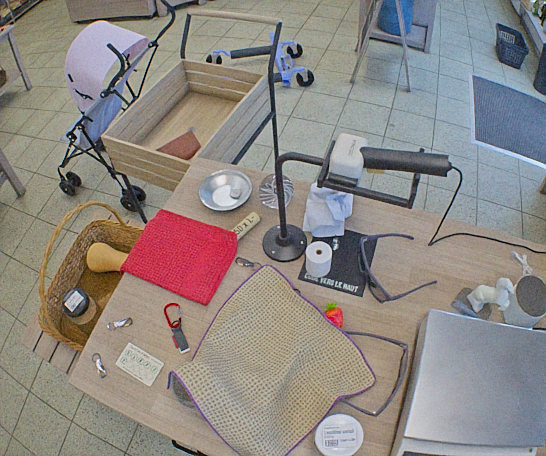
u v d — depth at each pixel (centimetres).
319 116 253.2
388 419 66.3
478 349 62.6
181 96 171.6
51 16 434.4
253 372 68.0
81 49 148.6
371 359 73.4
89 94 157.2
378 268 84.6
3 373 160.6
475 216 202.8
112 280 122.3
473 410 56.4
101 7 356.1
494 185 214.7
